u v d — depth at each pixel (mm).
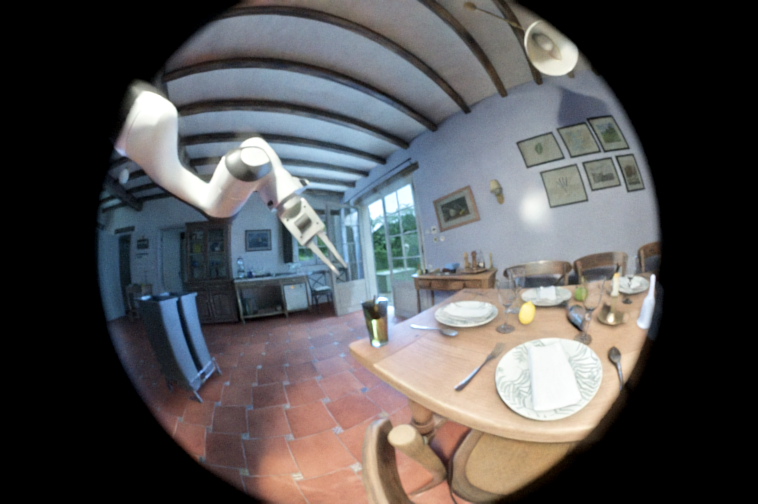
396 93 1269
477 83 948
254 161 211
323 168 2580
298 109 1218
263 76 671
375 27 435
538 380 130
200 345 662
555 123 602
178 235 2285
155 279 1131
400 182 2497
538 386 116
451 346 402
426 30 431
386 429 115
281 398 757
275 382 939
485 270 1412
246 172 198
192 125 656
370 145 2270
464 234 1702
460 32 339
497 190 1242
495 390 181
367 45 634
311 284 3612
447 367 310
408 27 423
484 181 1439
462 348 376
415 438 85
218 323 1968
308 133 1749
